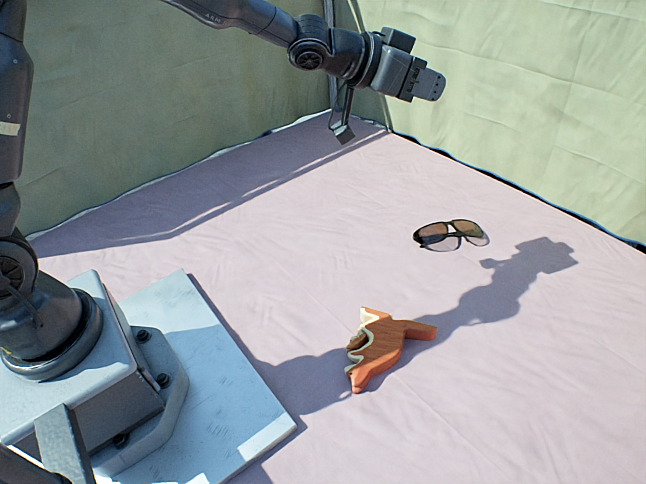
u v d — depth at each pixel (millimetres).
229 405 542
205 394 557
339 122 509
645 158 650
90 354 418
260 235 860
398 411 536
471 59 865
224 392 558
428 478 463
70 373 399
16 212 330
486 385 553
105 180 982
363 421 529
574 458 456
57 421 356
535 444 478
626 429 472
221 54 1020
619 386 522
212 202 974
